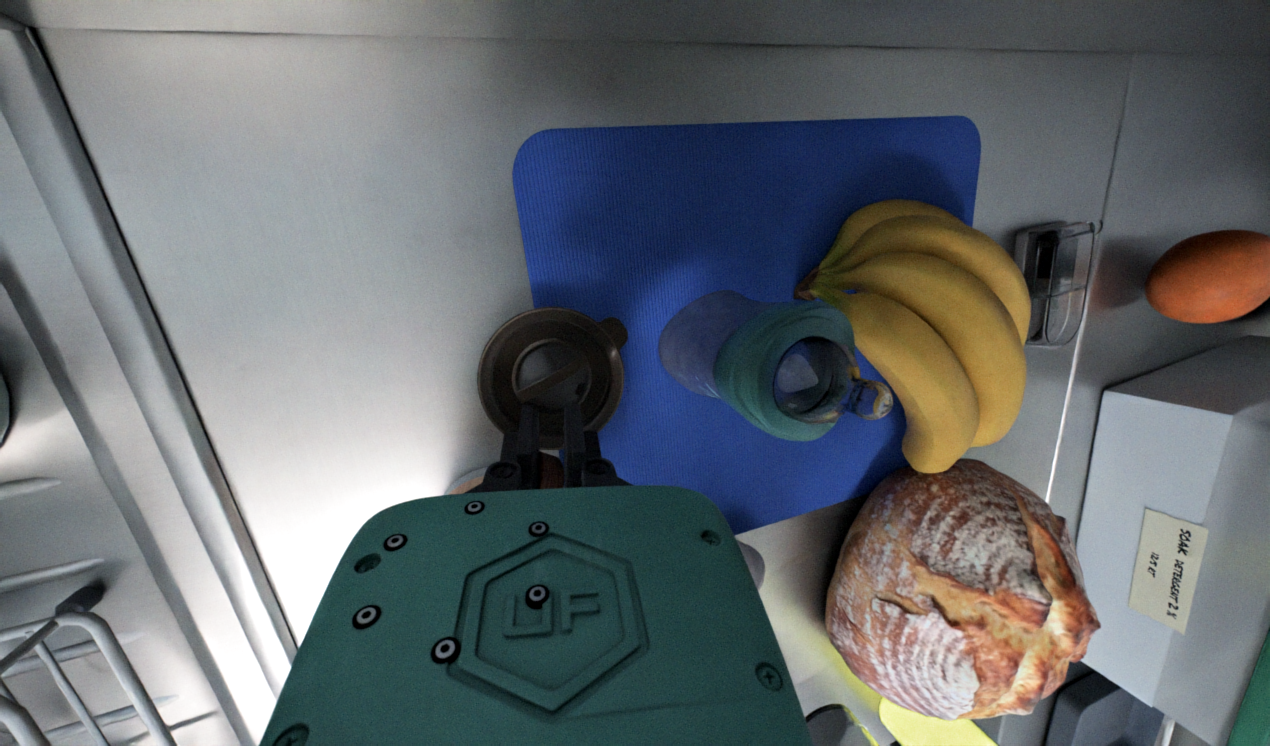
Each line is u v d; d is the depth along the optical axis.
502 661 0.082
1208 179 0.401
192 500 0.218
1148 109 0.355
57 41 0.167
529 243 0.234
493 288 0.237
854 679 0.426
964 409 0.238
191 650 0.242
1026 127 0.321
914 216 0.252
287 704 0.074
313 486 0.234
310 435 0.227
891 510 0.326
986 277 0.250
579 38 0.217
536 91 0.220
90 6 0.155
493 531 0.109
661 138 0.241
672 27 0.216
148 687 0.240
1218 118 0.384
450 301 0.232
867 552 0.330
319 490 0.235
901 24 0.241
